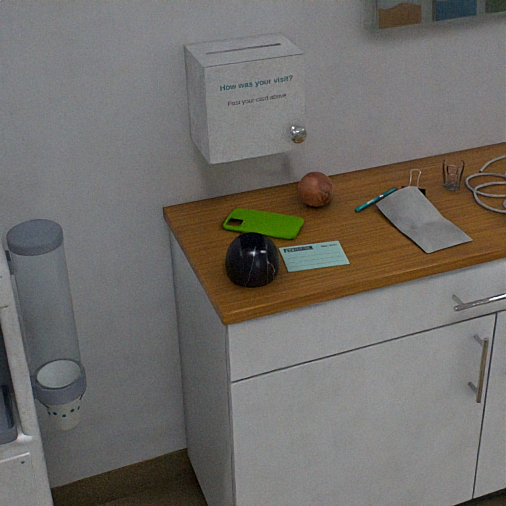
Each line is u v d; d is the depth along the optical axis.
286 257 1.707
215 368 1.739
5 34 1.591
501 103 2.110
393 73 1.950
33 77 1.646
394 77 1.956
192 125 1.787
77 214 1.810
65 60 1.654
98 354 1.993
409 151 2.069
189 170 1.863
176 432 2.194
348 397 1.791
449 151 2.116
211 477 1.994
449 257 1.716
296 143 1.771
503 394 1.982
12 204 1.746
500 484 2.137
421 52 1.953
